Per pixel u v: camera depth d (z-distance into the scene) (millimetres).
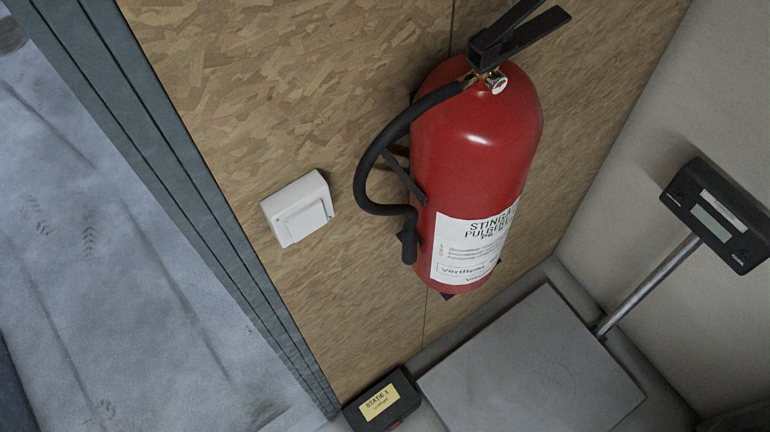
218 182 590
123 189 2186
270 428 1762
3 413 1630
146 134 484
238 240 695
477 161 588
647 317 1709
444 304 1583
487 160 587
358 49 571
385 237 971
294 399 1801
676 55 1127
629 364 1827
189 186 567
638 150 1363
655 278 1365
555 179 1343
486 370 1746
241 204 644
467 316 1905
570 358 1757
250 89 520
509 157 590
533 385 1721
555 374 1735
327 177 714
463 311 1807
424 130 604
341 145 680
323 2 497
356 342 1330
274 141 597
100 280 2010
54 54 384
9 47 2555
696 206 1111
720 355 1504
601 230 1677
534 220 1507
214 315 1939
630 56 1049
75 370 1862
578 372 1736
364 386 1730
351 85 607
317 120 615
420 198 692
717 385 1585
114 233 2097
